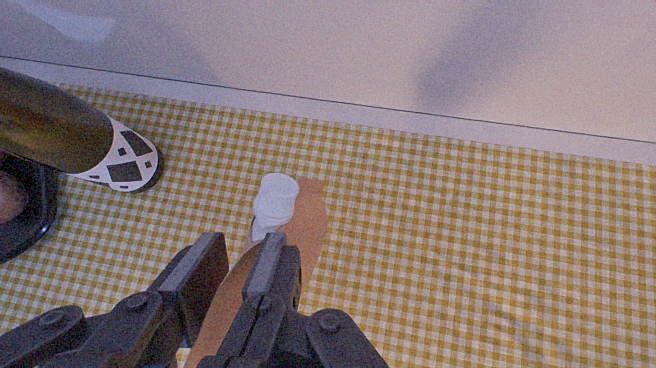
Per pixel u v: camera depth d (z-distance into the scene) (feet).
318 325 0.272
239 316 0.283
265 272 0.344
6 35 1.510
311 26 1.067
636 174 1.349
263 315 0.283
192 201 1.468
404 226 1.371
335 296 1.327
